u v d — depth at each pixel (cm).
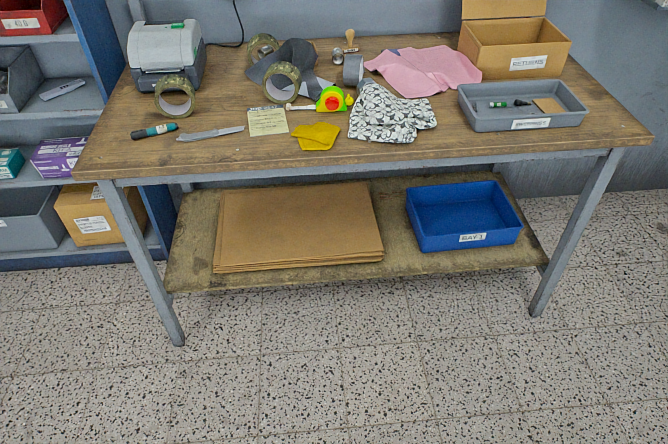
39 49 164.7
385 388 165.9
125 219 131.8
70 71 171.1
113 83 158.1
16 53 163.9
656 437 152.8
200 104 137.6
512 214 181.5
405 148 120.2
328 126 124.1
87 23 141.6
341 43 167.3
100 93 151.6
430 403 161.8
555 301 192.2
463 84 134.0
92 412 161.1
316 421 157.8
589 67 190.5
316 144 121.4
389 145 121.3
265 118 131.1
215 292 197.7
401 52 157.5
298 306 191.9
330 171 127.0
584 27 178.6
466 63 150.0
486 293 195.5
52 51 165.6
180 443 153.2
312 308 191.1
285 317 188.1
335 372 170.6
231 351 177.3
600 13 175.4
